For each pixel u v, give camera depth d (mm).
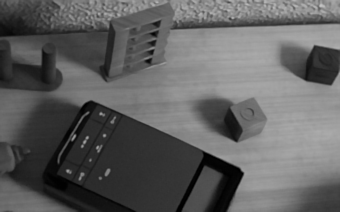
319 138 605
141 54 601
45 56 562
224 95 611
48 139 576
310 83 625
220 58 625
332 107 618
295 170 590
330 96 622
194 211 540
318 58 612
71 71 603
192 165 549
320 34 647
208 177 552
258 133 598
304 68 631
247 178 583
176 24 679
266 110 610
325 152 600
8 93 588
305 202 580
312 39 644
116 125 558
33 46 608
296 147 599
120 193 534
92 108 563
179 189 540
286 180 586
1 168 545
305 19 698
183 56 621
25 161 566
